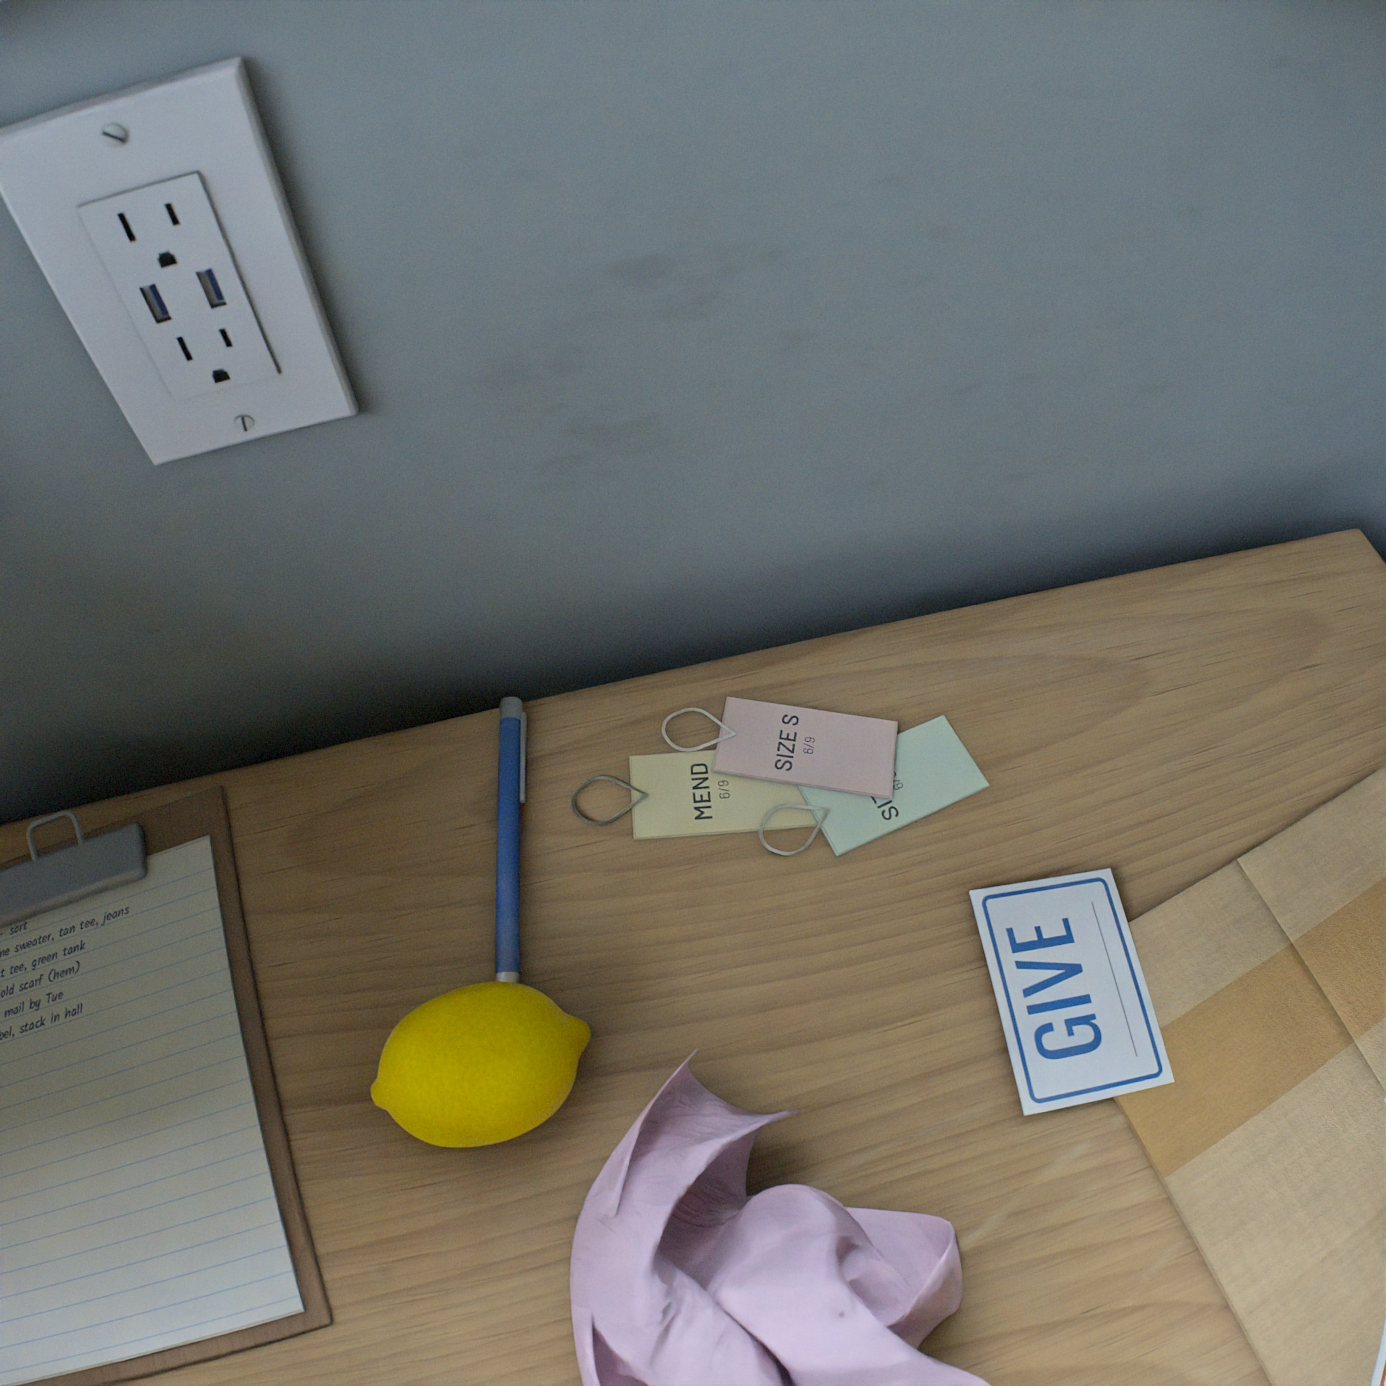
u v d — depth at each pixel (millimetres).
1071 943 342
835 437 350
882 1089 321
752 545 394
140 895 352
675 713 398
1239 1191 293
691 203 251
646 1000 339
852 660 414
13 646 321
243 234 216
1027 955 341
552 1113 296
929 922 353
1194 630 424
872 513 396
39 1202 288
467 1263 291
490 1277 289
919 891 360
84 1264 279
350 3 180
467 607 381
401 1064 278
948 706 402
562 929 353
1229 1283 277
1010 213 277
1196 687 407
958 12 214
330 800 380
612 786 383
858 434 352
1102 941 342
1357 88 249
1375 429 428
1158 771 385
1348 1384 255
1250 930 344
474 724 399
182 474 282
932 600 467
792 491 371
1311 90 249
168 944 341
